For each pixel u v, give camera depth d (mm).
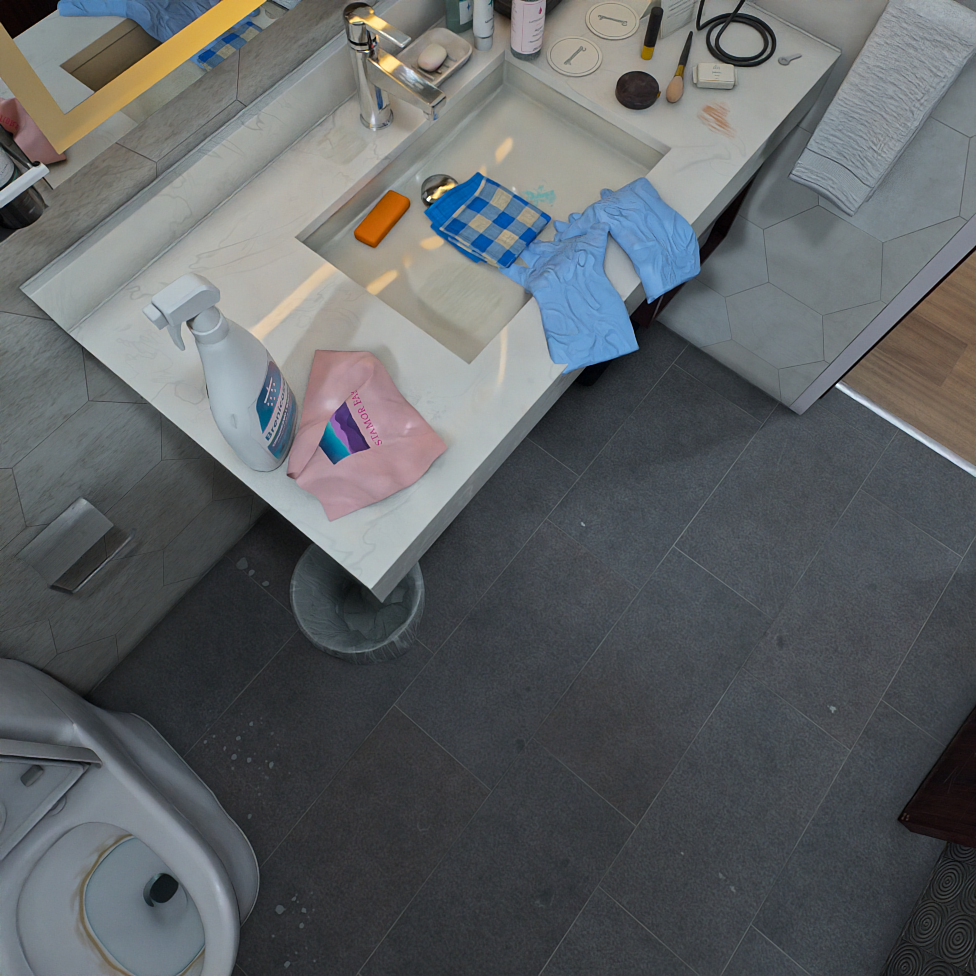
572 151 1117
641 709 1601
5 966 1088
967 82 1027
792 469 1814
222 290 936
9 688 1142
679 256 968
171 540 1477
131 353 901
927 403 1886
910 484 1804
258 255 957
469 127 1136
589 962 1428
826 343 1607
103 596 1401
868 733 1590
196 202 949
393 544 817
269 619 1661
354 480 811
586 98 1069
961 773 1457
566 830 1512
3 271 810
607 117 1070
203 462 1392
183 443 1299
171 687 1605
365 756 1559
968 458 1831
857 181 1176
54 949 1187
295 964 1420
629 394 1884
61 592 1178
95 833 1260
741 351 1827
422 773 1548
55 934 1203
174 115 864
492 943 1437
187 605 1671
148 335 911
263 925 1443
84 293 894
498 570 1710
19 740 1022
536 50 1073
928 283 1318
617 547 1735
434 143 1109
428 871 1481
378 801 1527
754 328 1727
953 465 1824
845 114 1108
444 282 1031
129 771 1204
